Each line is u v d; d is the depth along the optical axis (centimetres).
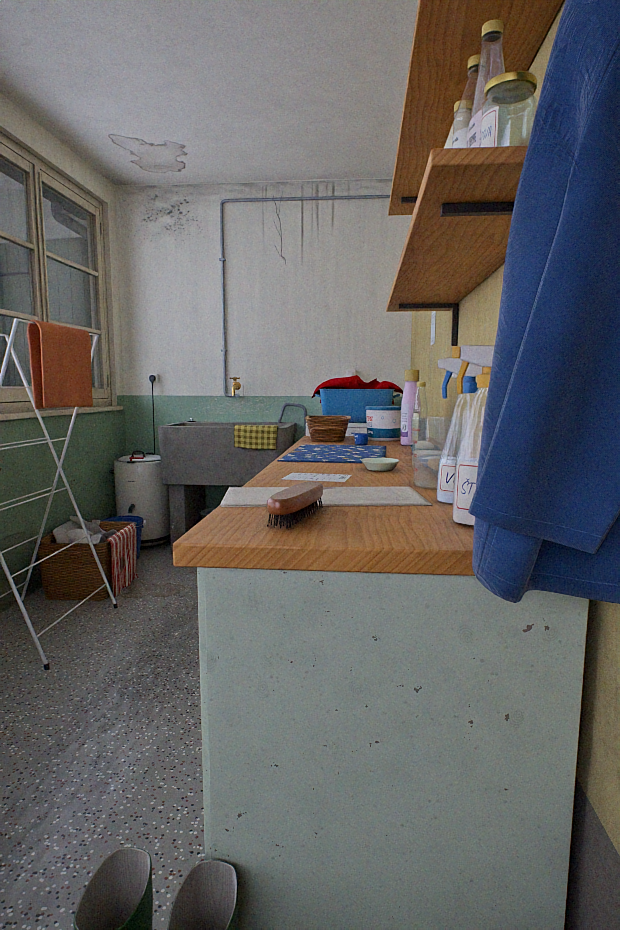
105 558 278.4
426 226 98.8
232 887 81.4
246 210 373.6
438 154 71.7
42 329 206.3
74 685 201.5
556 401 56.4
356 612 76.0
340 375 383.5
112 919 84.5
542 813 77.7
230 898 82.0
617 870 68.4
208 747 84.4
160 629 248.3
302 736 79.2
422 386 189.8
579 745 80.6
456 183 78.0
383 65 236.9
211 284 382.4
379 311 375.3
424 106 125.4
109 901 83.8
